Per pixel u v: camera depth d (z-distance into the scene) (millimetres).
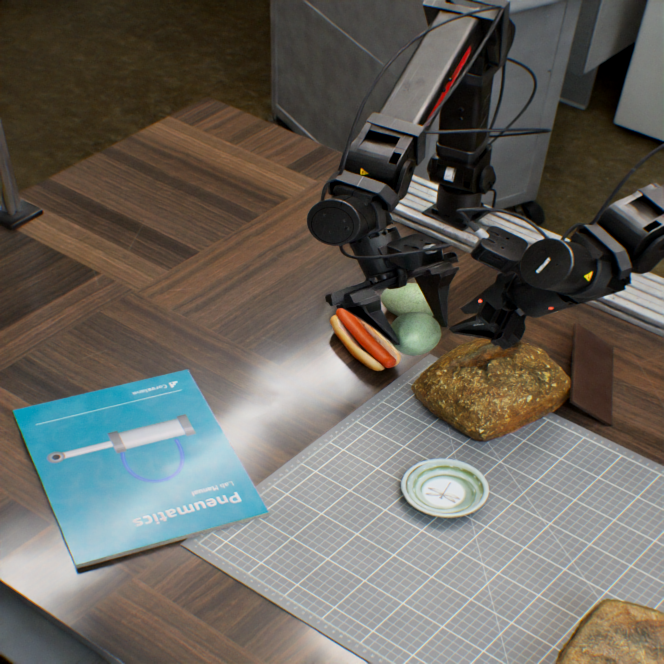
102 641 1350
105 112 3307
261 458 1545
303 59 2917
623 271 1313
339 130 2907
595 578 1421
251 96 3379
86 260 1819
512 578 1418
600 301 1756
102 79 3425
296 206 1925
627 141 3254
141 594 1395
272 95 3147
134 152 2022
